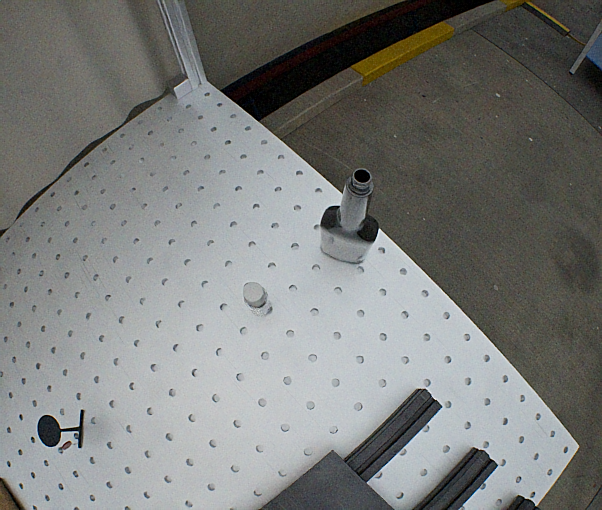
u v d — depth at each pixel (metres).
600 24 1.396
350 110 1.713
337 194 0.605
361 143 1.639
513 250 1.444
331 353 0.518
